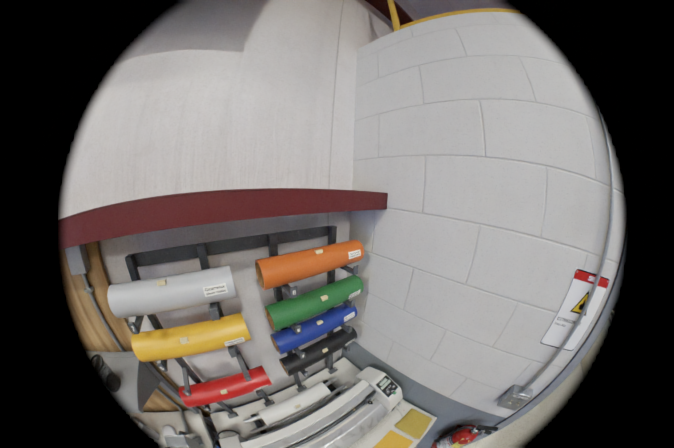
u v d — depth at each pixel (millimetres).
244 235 505
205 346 280
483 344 377
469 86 315
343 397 518
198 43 173
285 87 459
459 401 390
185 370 284
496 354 329
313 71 501
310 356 575
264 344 613
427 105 448
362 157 708
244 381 385
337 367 887
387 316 706
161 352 186
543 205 240
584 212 122
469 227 430
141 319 178
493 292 373
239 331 354
